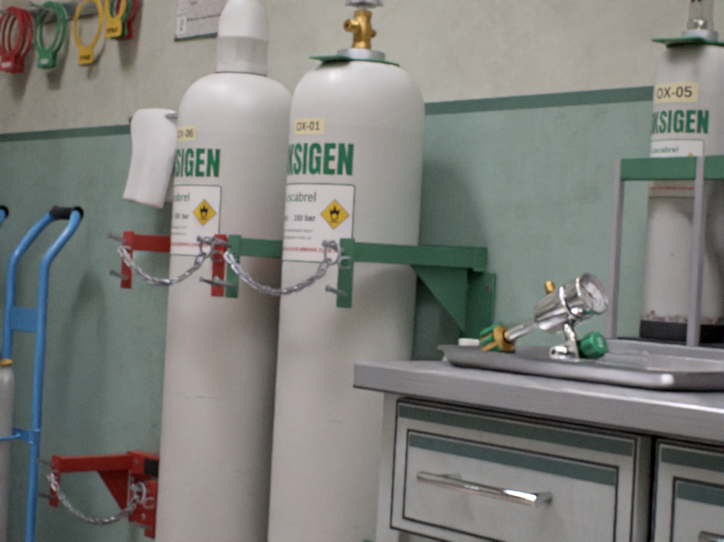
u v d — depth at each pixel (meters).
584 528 1.442
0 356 3.135
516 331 1.708
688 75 1.903
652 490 1.443
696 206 1.857
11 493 3.604
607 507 1.421
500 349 1.720
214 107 2.562
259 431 2.584
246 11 2.624
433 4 2.511
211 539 2.558
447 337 2.452
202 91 2.585
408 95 2.340
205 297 2.561
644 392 1.459
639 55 2.165
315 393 2.310
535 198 2.312
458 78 2.456
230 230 2.556
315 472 2.308
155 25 3.185
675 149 1.909
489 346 1.726
